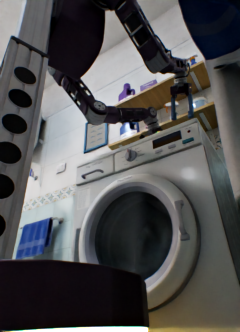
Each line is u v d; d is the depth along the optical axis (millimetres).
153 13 2419
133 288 470
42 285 363
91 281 402
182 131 999
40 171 2448
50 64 1097
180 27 2209
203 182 871
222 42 592
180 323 737
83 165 1244
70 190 2097
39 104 733
